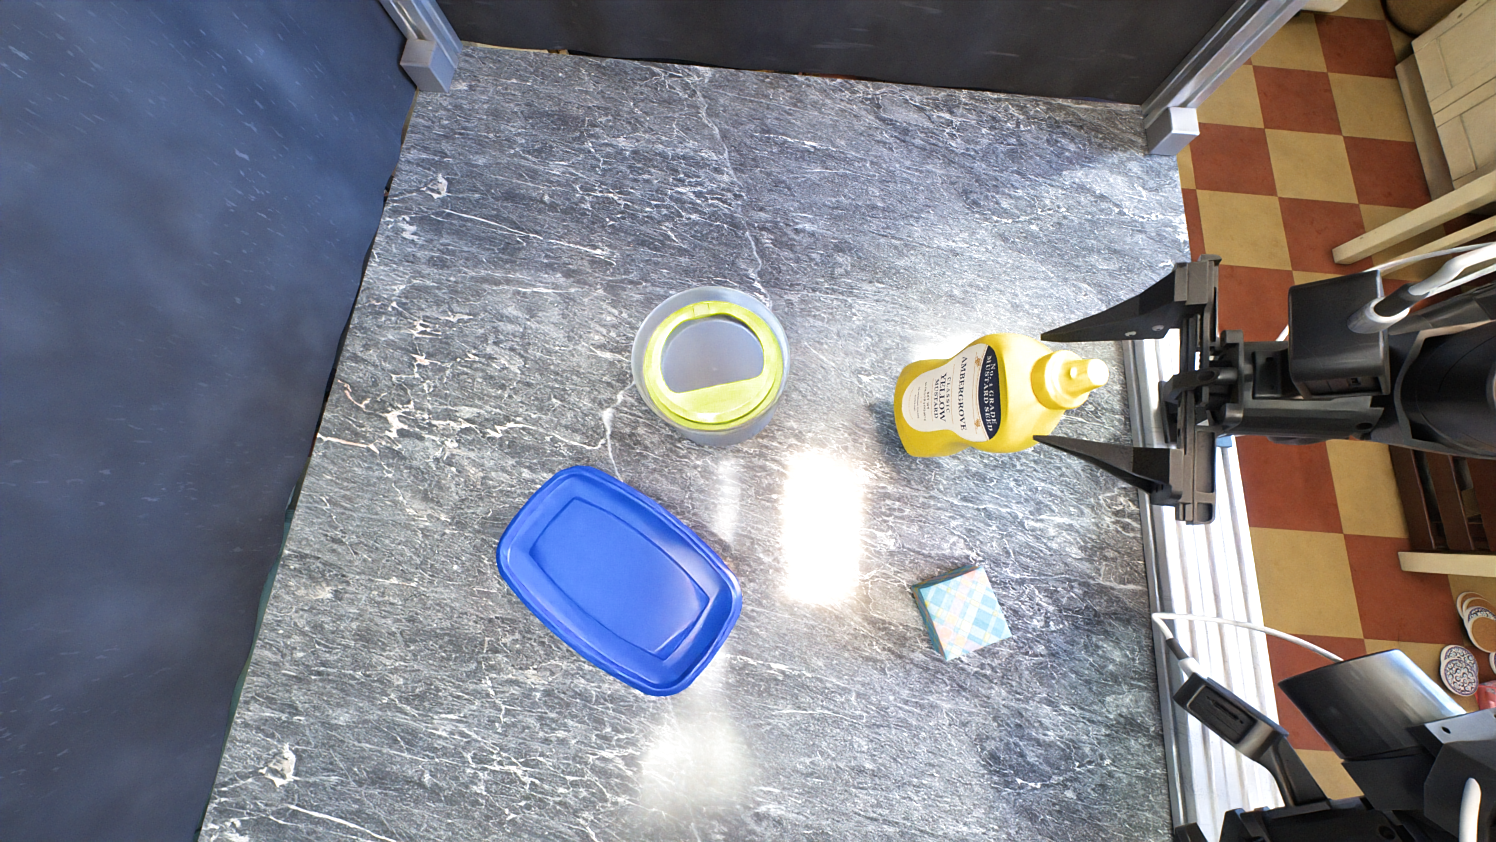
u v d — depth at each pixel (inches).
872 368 20.50
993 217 22.45
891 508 19.17
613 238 21.43
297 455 18.33
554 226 21.45
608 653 14.60
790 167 22.64
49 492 12.18
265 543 17.39
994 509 19.32
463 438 19.14
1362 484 55.36
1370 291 7.26
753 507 18.97
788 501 19.08
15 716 11.75
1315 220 63.47
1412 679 9.80
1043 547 19.06
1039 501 19.47
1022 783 17.13
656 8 21.51
